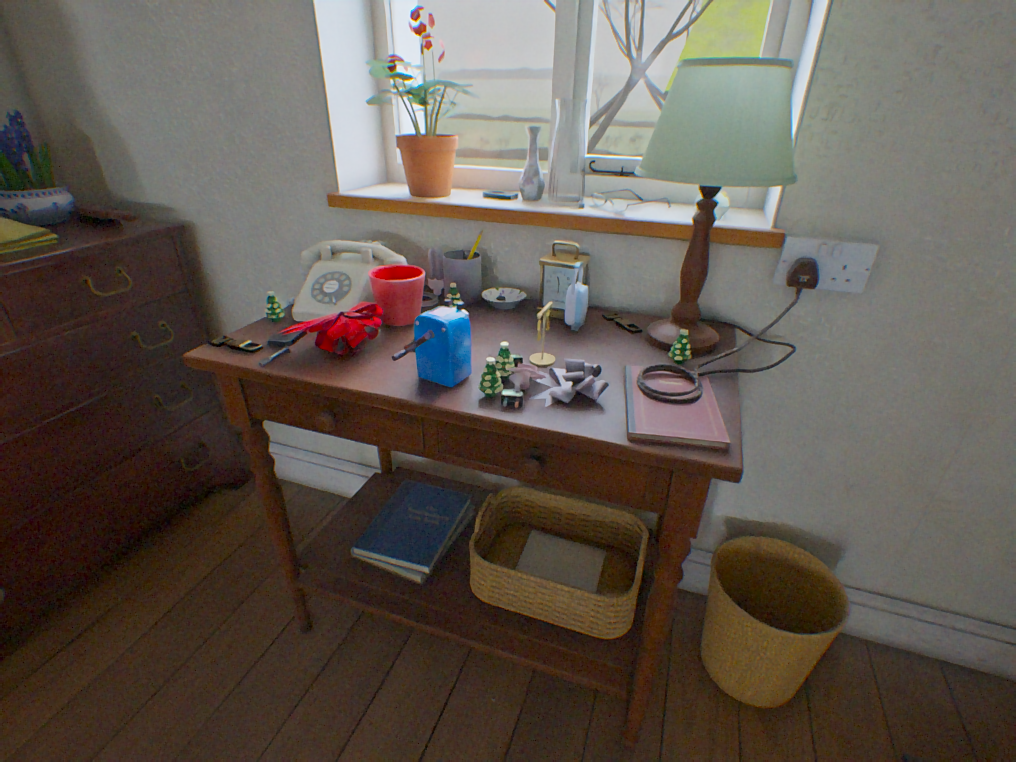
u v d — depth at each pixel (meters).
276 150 1.243
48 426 1.168
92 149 1.430
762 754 1.061
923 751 1.071
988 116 0.805
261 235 1.371
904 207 0.891
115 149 1.403
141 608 1.333
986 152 0.824
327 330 0.891
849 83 0.841
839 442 1.111
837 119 0.867
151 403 1.392
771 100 0.720
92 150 1.432
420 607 1.116
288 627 1.293
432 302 1.129
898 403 1.036
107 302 1.241
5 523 1.123
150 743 1.057
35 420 1.144
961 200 0.861
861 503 1.156
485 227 1.156
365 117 1.277
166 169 1.377
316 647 1.248
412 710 1.124
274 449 1.733
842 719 1.124
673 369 0.832
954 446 1.038
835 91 0.852
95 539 1.314
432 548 1.199
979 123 0.812
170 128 1.314
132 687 1.156
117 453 1.329
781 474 1.188
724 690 1.164
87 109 1.374
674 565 0.791
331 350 0.901
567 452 0.758
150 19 1.198
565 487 0.791
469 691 1.162
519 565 1.198
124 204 1.482
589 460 0.751
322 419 0.844
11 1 1.301
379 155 1.358
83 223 1.352
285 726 1.091
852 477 1.136
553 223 1.080
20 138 1.285
